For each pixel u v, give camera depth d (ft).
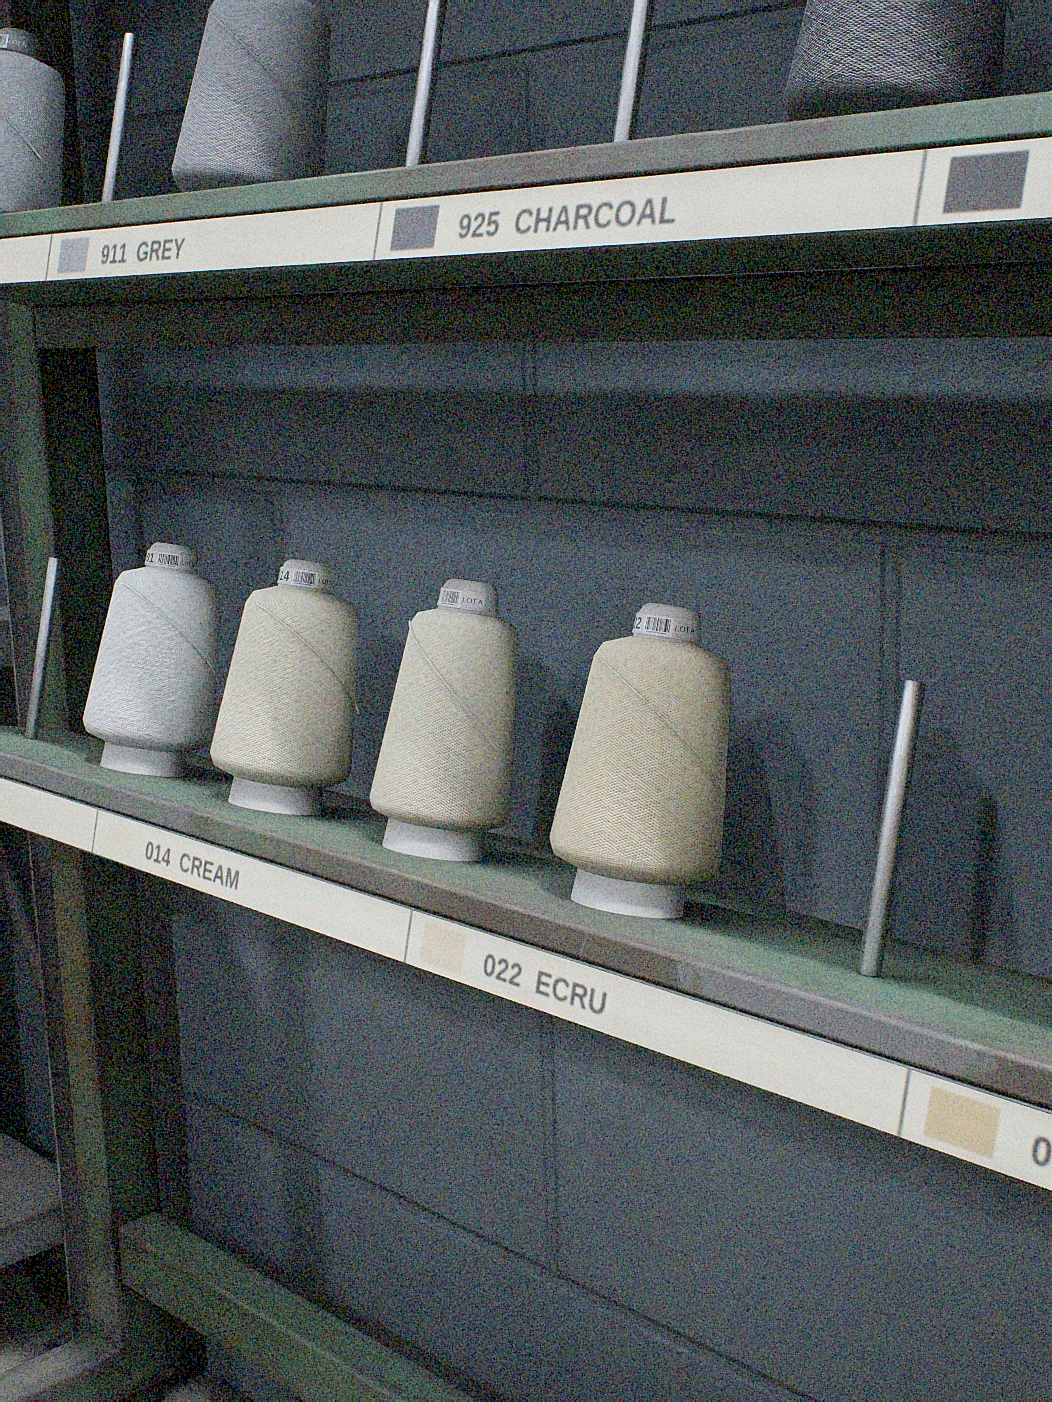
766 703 2.561
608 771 2.150
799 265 2.071
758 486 2.507
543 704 2.887
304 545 3.262
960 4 1.713
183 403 3.457
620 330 2.336
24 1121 4.450
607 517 2.720
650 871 2.137
